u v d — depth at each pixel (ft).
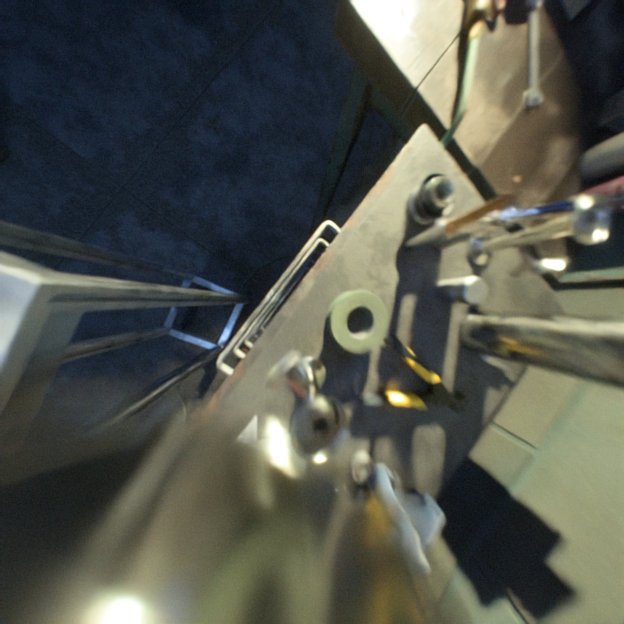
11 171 2.672
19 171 2.690
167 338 3.339
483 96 0.948
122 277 3.095
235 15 3.028
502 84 0.964
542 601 0.664
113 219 2.983
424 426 0.914
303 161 3.496
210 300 1.847
